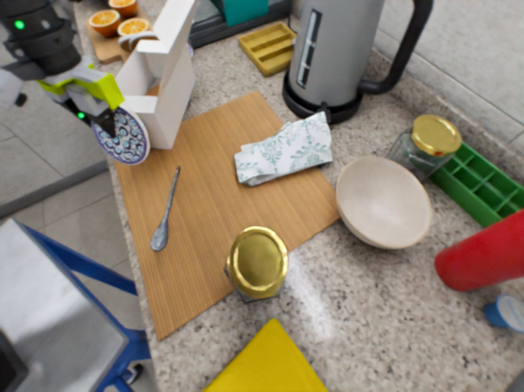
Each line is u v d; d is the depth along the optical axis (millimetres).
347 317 290
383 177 347
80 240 1308
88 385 260
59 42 269
